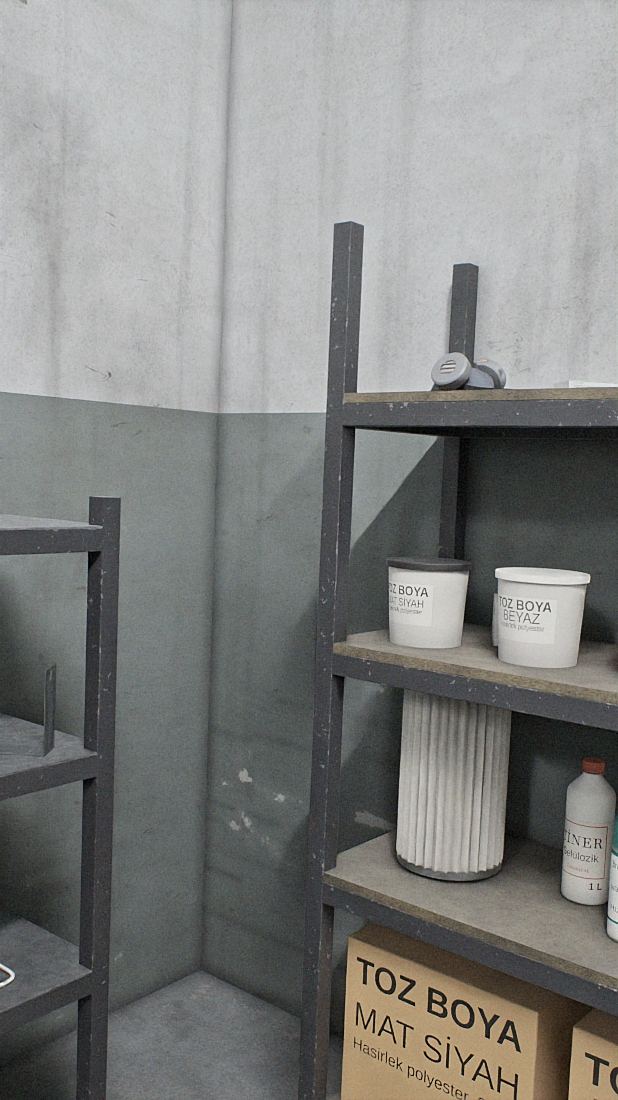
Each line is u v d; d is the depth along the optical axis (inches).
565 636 66.36
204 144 99.25
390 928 70.44
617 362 76.78
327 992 75.75
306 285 95.81
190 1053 93.09
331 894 73.71
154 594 99.17
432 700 72.65
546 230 80.05
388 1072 74.44
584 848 69.81
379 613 91.84
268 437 99.60
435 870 73.23
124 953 100.11
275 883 101.28
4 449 84.95
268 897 101.96
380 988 74.62
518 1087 67.58
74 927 95.00
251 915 103.57
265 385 99.59
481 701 65.12
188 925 106.74
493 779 73.51
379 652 70.15
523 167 81.11
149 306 95.65
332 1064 92.27
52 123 85.87
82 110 88.07
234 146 101.01
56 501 89.41
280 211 97.51
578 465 79.09
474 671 65.38
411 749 74.56
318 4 93.63
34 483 87.50
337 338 71.39
